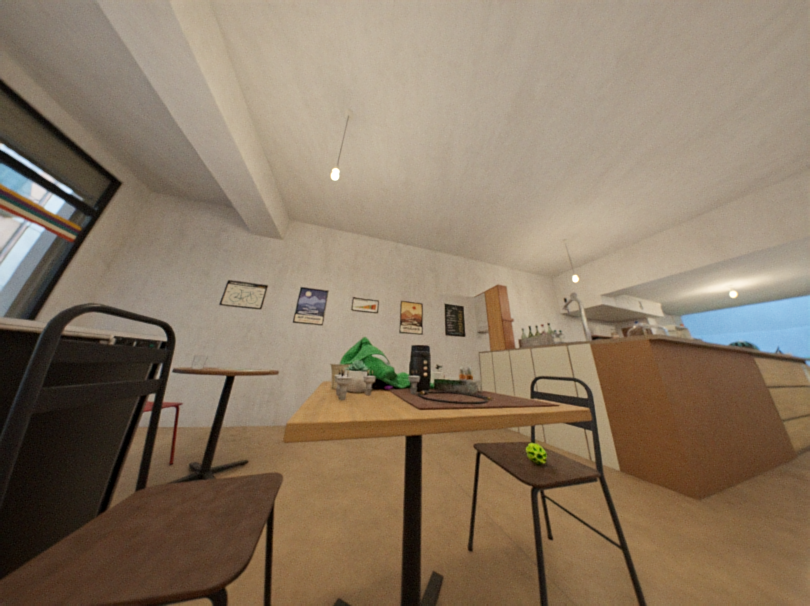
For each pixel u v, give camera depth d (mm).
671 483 1289
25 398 284
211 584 289
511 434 2448
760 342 8610
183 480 1141
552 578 713
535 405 462
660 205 2562
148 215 2608
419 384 633
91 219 2108
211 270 2649
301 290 2924
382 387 761
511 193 2551
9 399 464
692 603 611
